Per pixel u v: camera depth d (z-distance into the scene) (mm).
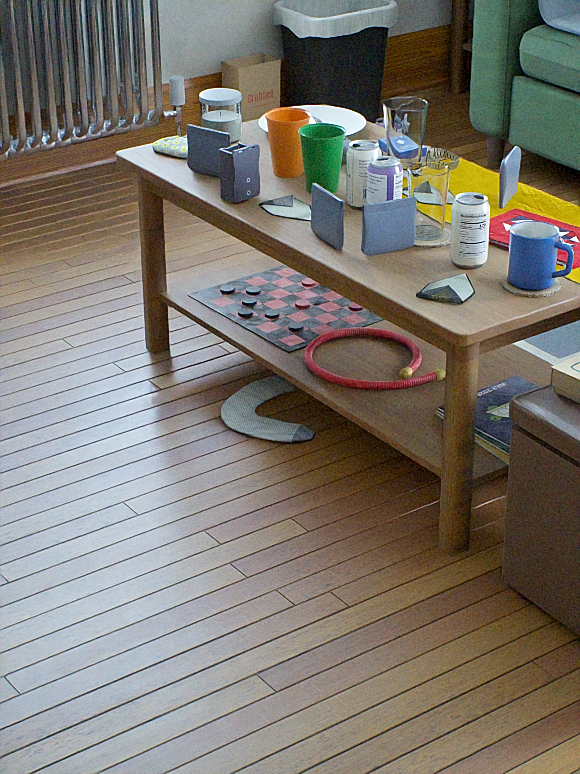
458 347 2687
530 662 2597
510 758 2394
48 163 4582
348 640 2651
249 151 3110
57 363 3547
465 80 5231
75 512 3004
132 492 3066
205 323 3400
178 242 4152
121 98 4518
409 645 2638
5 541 2919
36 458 3181
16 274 3978
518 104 4409
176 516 2990
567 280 2807
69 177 4578
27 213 4336
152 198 3426
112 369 3520
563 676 2569
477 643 2642
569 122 4265
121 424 3301
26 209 4362
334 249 2936
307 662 2600
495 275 2828
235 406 3336
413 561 2854
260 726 2461
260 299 3491
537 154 4409
